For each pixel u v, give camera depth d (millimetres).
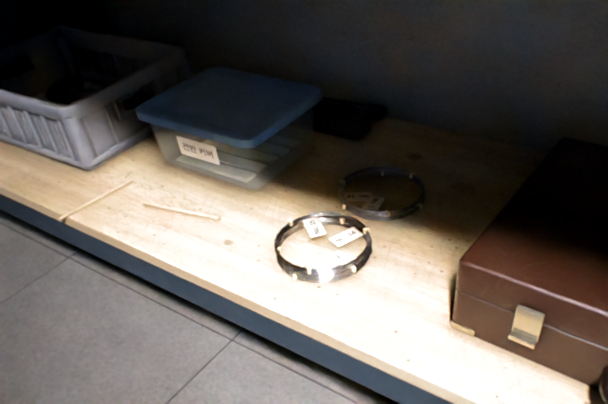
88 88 1216
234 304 750
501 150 947
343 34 1066
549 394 580
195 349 903
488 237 614
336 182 910
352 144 999
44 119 960
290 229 801
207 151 901
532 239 607
